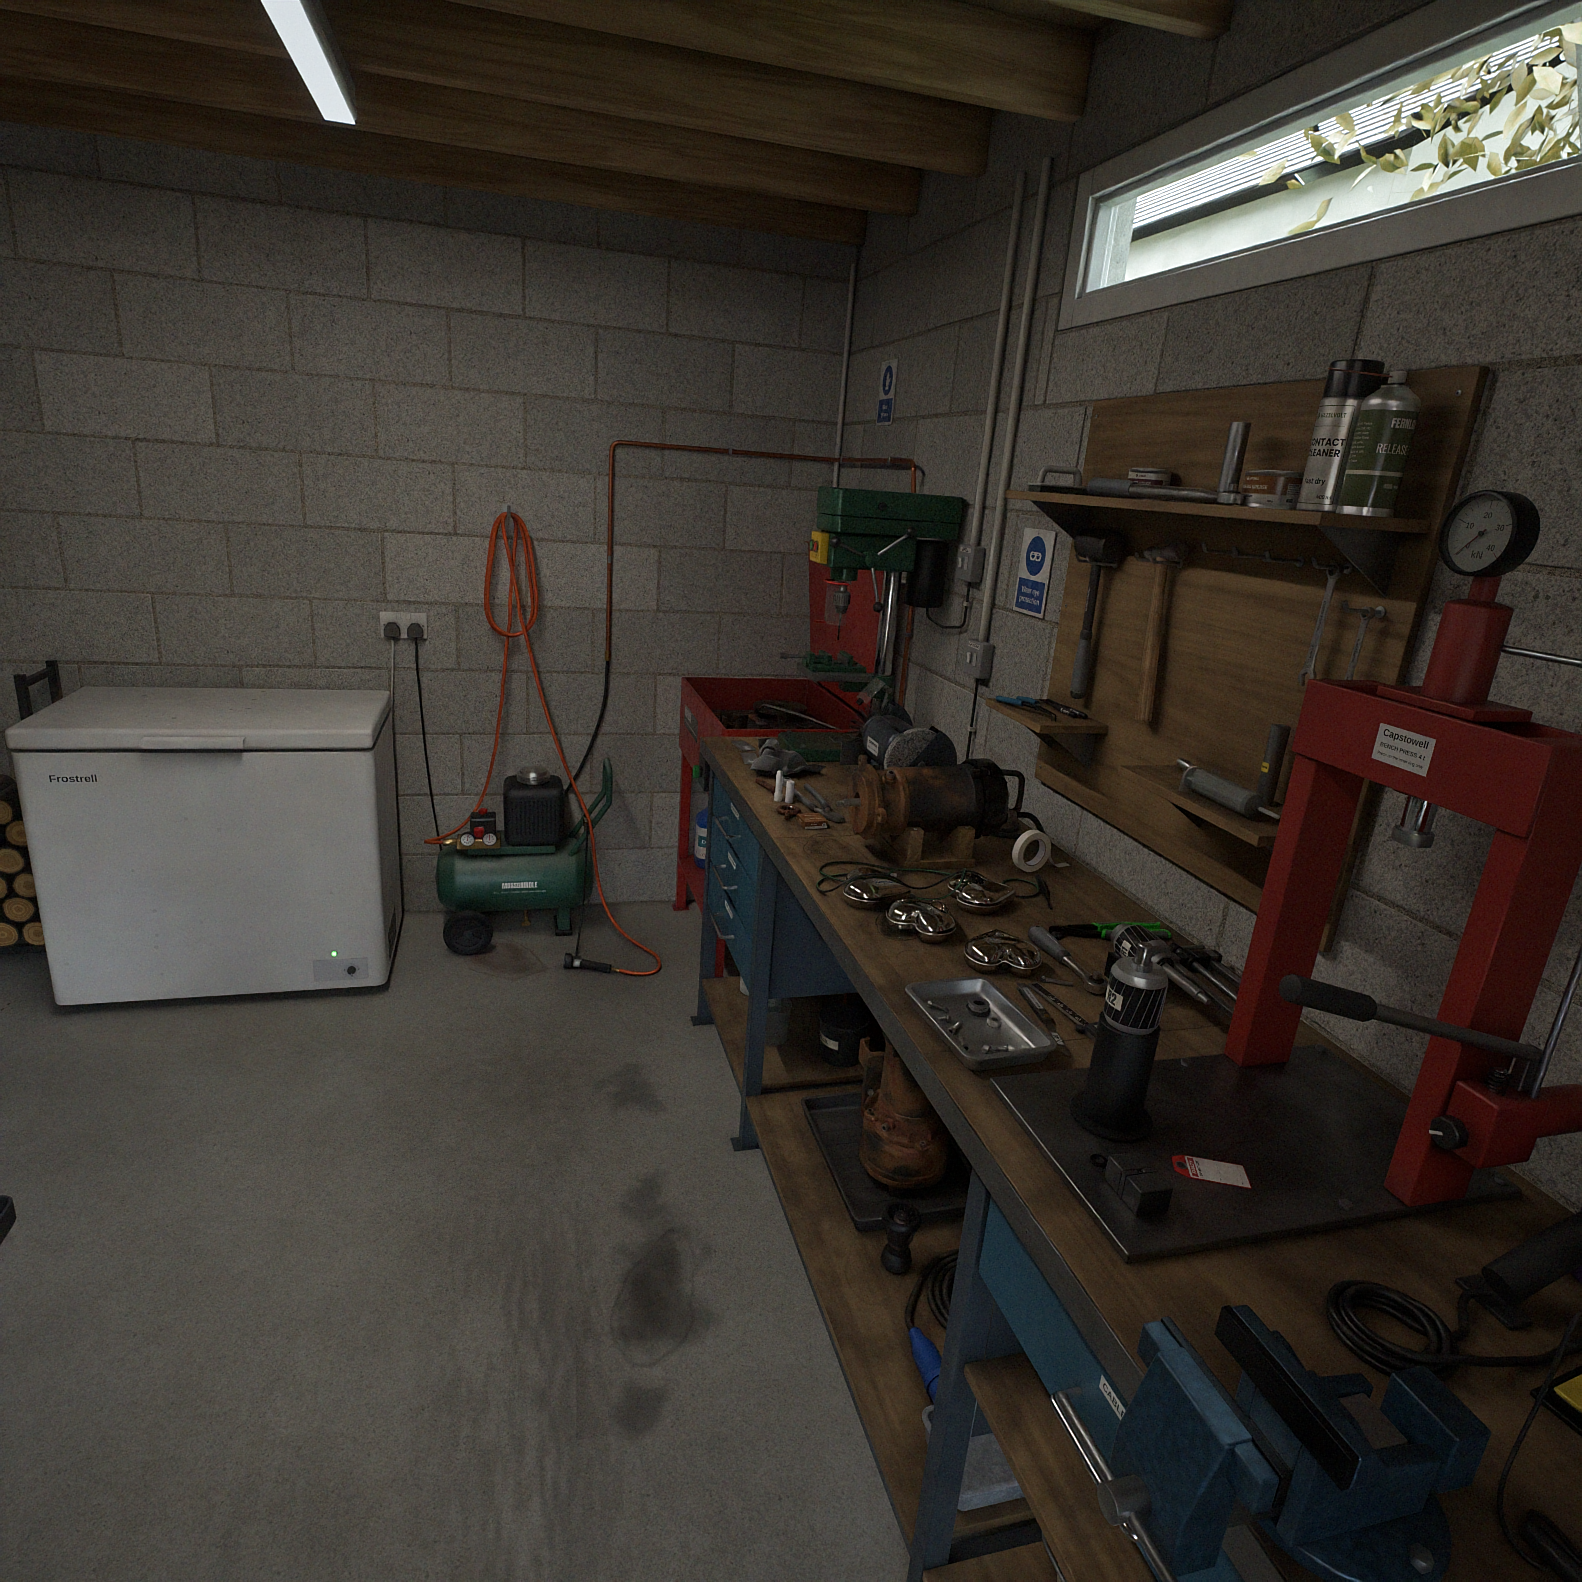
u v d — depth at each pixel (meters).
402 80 2.378
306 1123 2.425
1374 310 1.326
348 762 2.757
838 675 2.537
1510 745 0.932
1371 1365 0.866
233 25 1.927
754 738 2.773
